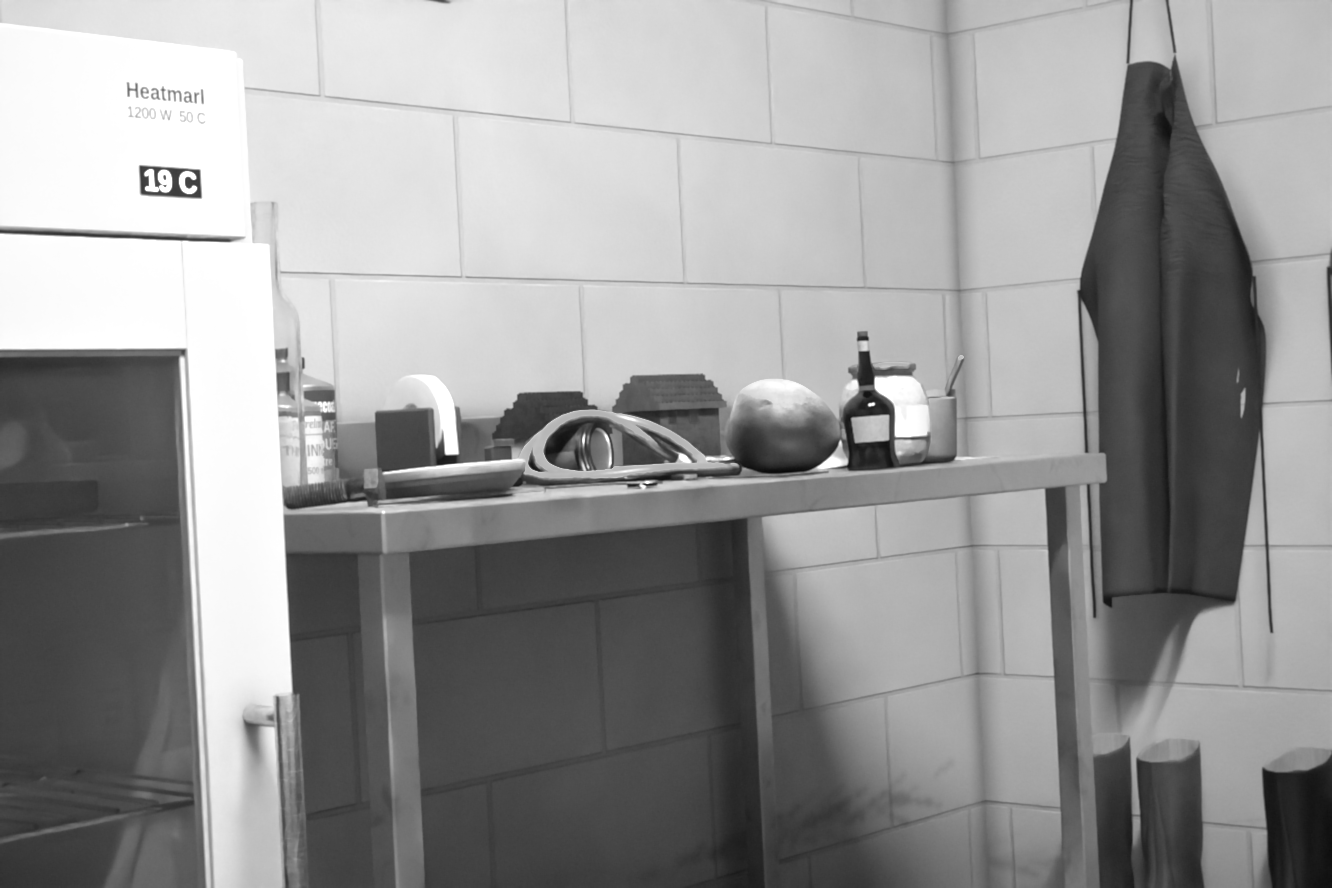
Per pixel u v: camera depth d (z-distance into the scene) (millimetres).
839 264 3465
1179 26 3414
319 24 2684
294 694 1754
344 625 2682
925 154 3654
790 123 3382
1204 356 3375
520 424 2729
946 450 2653
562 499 2062
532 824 2913
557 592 2963
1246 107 3341
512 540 2012
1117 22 3489
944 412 2650
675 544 3148
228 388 1787
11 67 1647
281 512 1824
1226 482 3383
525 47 2951
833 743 3413
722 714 3214
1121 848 3404
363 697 2701
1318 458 3283
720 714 3211
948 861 3637
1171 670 3468
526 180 2944
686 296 3184
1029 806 3664
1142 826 3324
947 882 3633
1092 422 3550
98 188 1701
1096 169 3526
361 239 2723
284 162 2636
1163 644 3476
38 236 1660
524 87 2947
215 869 1763
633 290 3098
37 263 1658
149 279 1733
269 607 1812
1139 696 3510
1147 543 3320
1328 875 3178
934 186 3671
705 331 3213
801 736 3353
